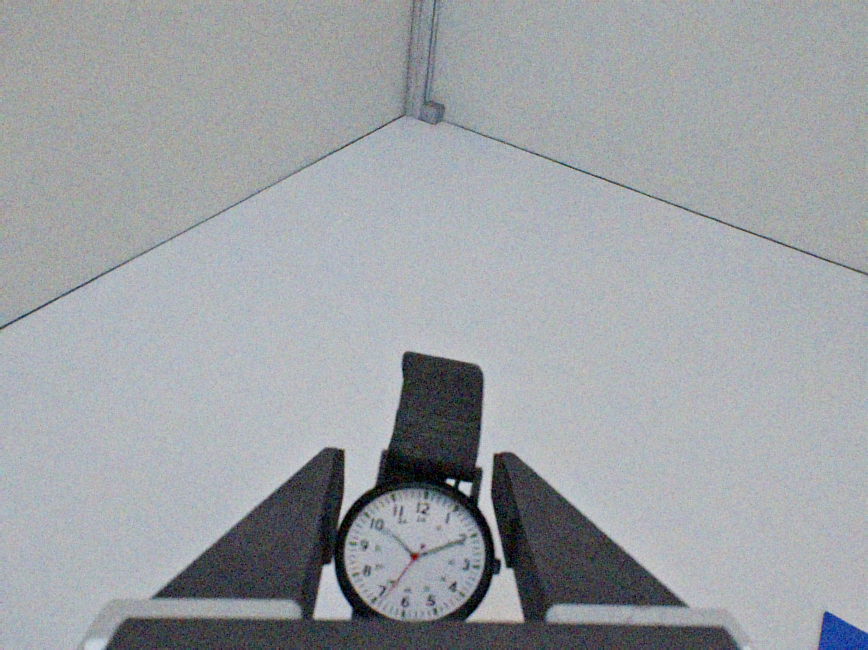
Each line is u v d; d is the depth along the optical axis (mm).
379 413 410
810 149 566
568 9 614
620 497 382
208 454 374
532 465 393
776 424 440
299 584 122
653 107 617
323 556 151
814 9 517
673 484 393
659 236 605
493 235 577
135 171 469
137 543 330
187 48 464
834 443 433
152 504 347
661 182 649
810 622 337
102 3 399
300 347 447
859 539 378
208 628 91
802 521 383
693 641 93
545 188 651
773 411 449
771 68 552
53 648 291
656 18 579
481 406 161
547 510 151
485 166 673
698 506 383
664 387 455
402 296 500
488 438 405
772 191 599
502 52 669
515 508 155
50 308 450
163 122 472
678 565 353
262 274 502
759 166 594
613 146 656
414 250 547
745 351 494
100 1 398
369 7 615
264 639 90
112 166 452
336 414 406
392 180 631
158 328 446
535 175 670
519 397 433
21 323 437
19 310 438
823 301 554
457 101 724
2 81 370
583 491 382
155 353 429
